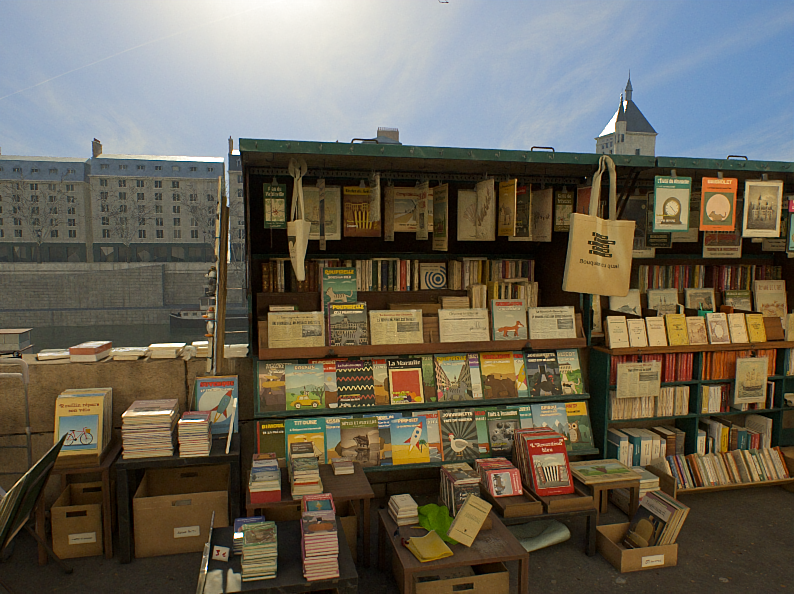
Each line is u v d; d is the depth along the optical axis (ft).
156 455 9.658
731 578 9.259
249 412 11.394
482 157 9.424
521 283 13.419
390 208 10.539
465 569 8.885
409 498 9.201
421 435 11.162
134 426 9.548
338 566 7.802
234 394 10.953
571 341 11.834
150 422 9.602
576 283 9.799
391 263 13.024
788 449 13.580
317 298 12.641
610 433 12.595
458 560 7.904
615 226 9.971
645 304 14.446
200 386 10.843
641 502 10.226
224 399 10.902
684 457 11.938
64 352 11.288
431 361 11.612
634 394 11.929
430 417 11.304
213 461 9.708
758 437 13.028
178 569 9.412
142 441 9.593
